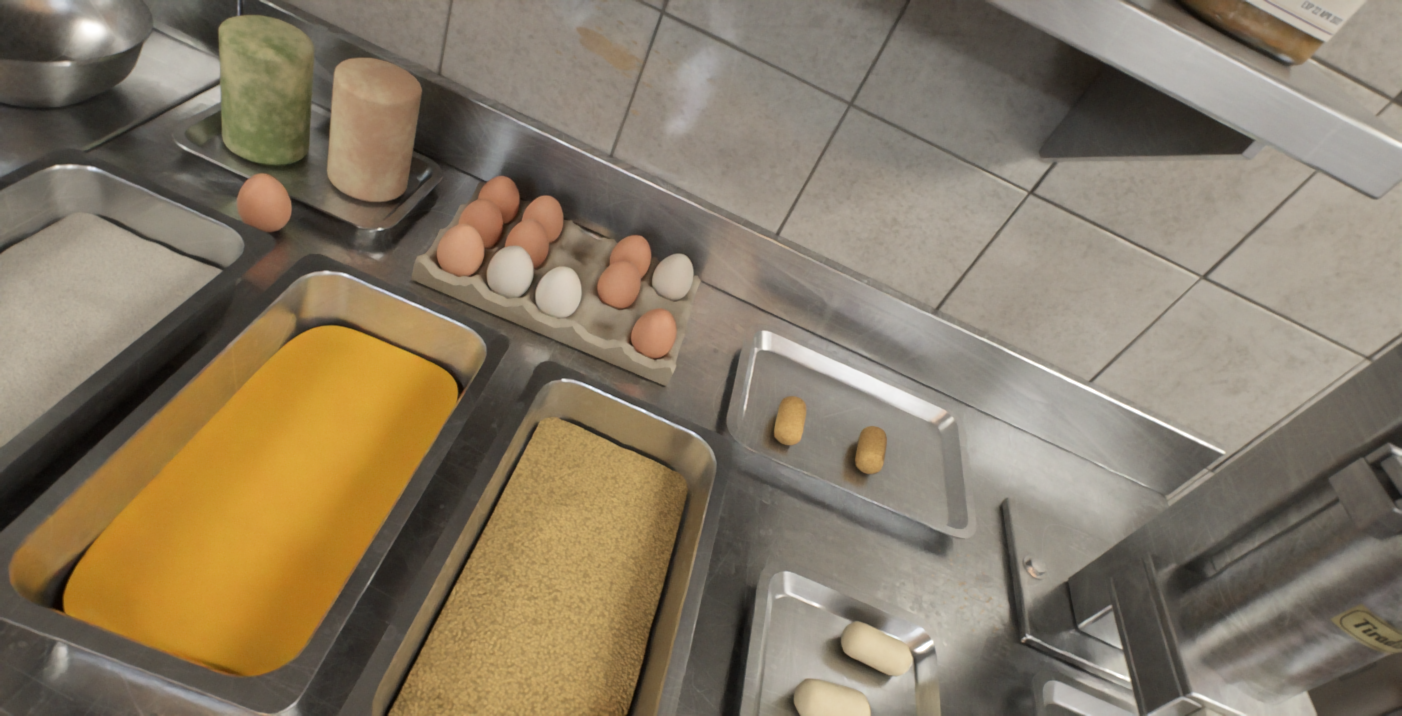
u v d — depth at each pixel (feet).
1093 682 2.277
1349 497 1.590
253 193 2.163
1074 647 2.291
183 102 2.570
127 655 1.250
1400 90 2.128
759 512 2.250
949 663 2.129
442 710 1.486
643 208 2.793
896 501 2.481
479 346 2.021
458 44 2.623
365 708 1.325
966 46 2.291
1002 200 2.562
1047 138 2.406
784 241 2.785
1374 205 2.325
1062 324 2.800
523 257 2.346
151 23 2.366
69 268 1.853
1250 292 2.576
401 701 1.475
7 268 1.794
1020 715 2.096
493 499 1.832
